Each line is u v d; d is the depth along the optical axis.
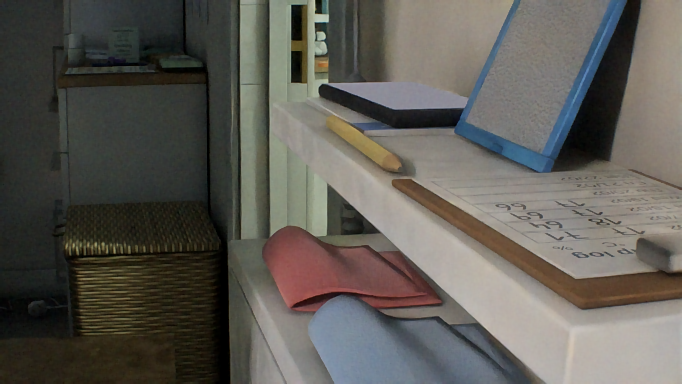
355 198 0.492
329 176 0.545
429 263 0.384
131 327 1.981
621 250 0.325
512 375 0.577
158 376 1.675
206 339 2.019
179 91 2.328
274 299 0.742
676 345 0.275
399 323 0.645
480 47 0.680
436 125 0.581
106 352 1.775
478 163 0.495
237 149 1.860
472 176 0.442
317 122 0.622
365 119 0.608
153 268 1.964
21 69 3.338
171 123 2.339
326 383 0.590
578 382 0.270
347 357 0.577
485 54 0.671
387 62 0.901
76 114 2.288
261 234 1.893
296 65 1.859
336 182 0.530
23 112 3.369
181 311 1.995
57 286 3.500
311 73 1.859
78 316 1.958
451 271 0.360
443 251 0.367
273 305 0.728
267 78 1.836
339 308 0.627
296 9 1.837
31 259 3.476
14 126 3.372
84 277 1.939
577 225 0.358
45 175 3.428
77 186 2.322
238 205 1.882
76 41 2.519
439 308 0.724
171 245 1.959
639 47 0.472
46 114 3.387
